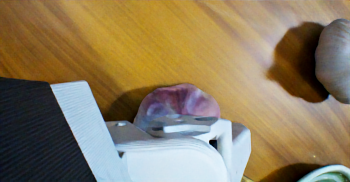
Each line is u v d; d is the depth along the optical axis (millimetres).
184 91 137
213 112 139
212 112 138
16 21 156
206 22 168
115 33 163
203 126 59
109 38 163
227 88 172
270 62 174
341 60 137
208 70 170
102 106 165
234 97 173
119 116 166
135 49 165
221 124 67
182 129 61
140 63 165
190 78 169
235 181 82
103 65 163
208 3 167
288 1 172
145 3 163
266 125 176
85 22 161
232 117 174
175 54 167
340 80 140
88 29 161
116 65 164
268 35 172
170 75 168
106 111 165
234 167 81
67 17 159
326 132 181
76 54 161
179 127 60
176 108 129
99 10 161
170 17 165
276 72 174
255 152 177
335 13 176
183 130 61
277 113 176
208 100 141
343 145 184
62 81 162
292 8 173
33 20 157
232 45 170
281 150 179
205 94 147
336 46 138
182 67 168
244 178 146
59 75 161
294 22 173
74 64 162
